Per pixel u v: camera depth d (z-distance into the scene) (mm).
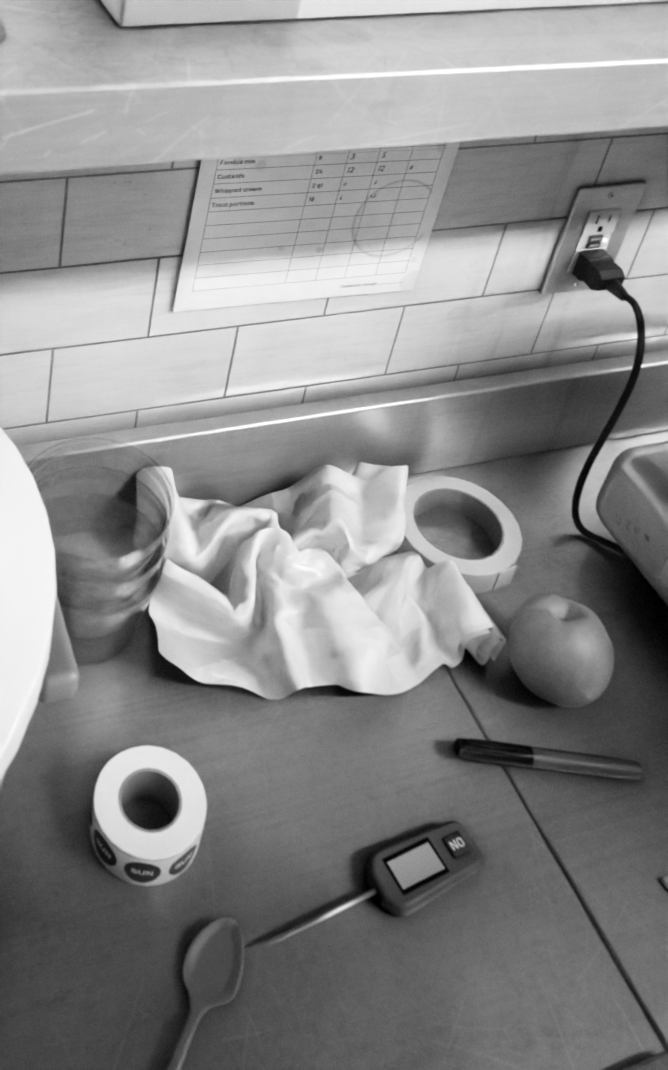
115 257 841
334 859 756
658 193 989
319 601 851
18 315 842
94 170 792
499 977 706
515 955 717
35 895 716
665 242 1029
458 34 478
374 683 829
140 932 705
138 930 706
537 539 1013
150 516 922
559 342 1061
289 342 948
